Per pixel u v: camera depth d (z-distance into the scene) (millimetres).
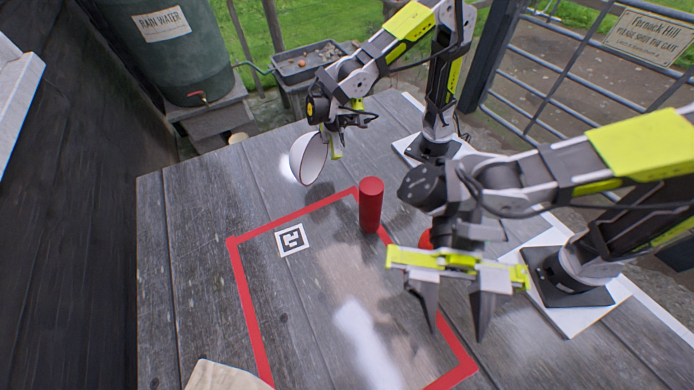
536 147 329
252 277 657
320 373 530
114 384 707
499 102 2321
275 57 2078
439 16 474
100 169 1084
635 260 1428
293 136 966
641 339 531
